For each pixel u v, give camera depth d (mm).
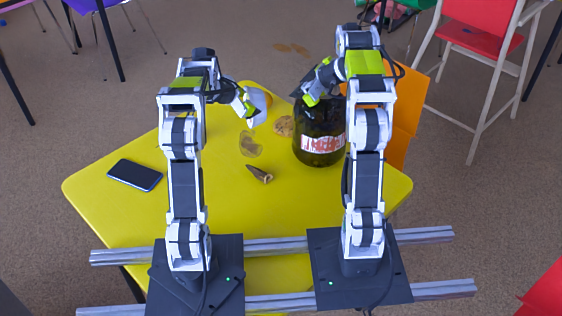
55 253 1888
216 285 929
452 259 1872
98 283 1789
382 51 857
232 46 3073
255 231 1082
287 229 1086
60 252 1892
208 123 1366
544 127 2478
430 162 2280
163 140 792
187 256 857
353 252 910
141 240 1062
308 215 1117
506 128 2470
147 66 2900
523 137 2418
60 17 3385
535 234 1961
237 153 1273
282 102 1440
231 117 1387
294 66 2899
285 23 3304
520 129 2465
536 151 2339
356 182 854
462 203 2088
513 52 3036
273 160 1254
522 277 1809
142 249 1008
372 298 918
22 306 1524
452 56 2993
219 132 1337
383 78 792
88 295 1751
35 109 2585
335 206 1137
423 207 2072
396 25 3284
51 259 1867
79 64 2920
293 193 1168
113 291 1765
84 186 1183
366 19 3296
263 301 925
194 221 851
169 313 894
